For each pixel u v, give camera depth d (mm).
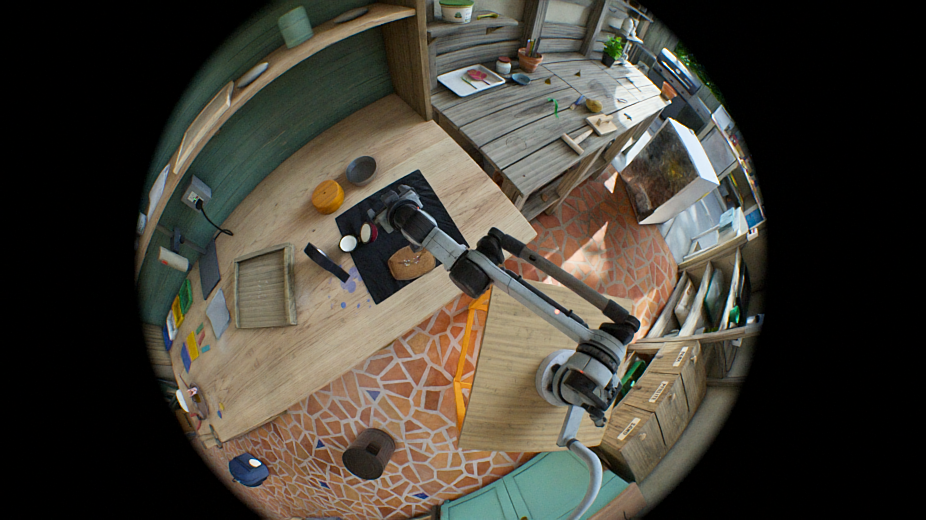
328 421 1258
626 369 1233
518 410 535
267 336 544
